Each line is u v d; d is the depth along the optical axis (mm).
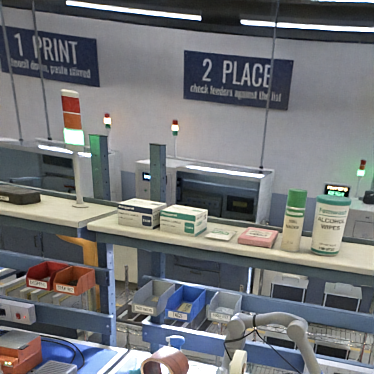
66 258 4842
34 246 4852
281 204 5044
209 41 4601
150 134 5079
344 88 4488
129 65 4859
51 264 1894
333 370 1767
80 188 1675
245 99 4709
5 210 1533
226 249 1409
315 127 4671
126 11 7573
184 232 1475
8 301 2024
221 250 1414
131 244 1500
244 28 5943
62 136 5323
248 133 4837
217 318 1668
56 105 5201
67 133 1580
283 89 4596
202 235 1506
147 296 1795
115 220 1568
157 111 4968
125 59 4846
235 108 4774
